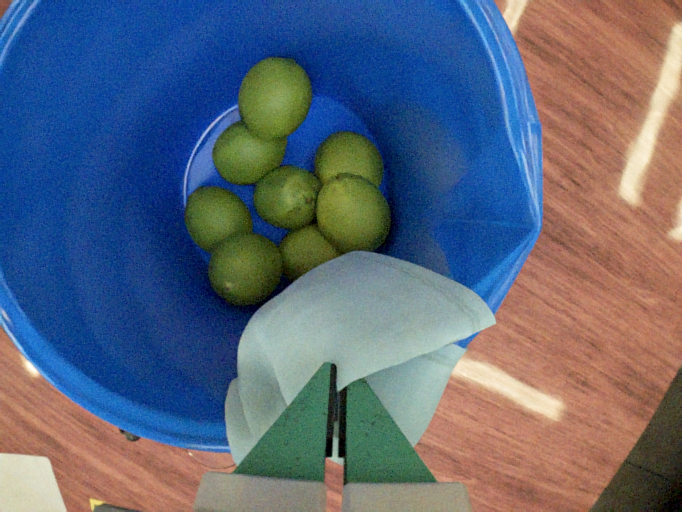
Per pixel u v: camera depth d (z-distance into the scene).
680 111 0.429
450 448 0.443
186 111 0.353
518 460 0.447
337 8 0.239
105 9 0.191
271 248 0.349
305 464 0.093
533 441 0.446
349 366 0.129
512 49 0.155
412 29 0.208
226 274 0.323
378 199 0.321
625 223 0.435
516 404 0.443
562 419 0.446
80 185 0.241
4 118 0.167
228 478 0.082
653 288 0.441
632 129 0.428
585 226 0.433
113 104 0.256
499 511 0.451
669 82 0.426
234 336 0.280
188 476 0.436
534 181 0.162
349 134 0.366
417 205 0.298
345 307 0.163
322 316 0.159
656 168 0.432
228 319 0.313
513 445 0.446
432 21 0.186
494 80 0.162
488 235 0.192
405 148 0.327
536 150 0.160
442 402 0.439
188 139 0.391
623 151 0.430
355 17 0.239
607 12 0.419
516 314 0.436
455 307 0.154
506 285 0.164
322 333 0.149
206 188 0.366
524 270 0.434
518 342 0.438
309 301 0.174
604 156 0.429
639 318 0.442
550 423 0.446
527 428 0.445
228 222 0.359
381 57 0.265
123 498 0.436
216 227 0.357
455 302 0.157
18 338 0.156
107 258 0.254
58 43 0.181
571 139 0.427
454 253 0.202
